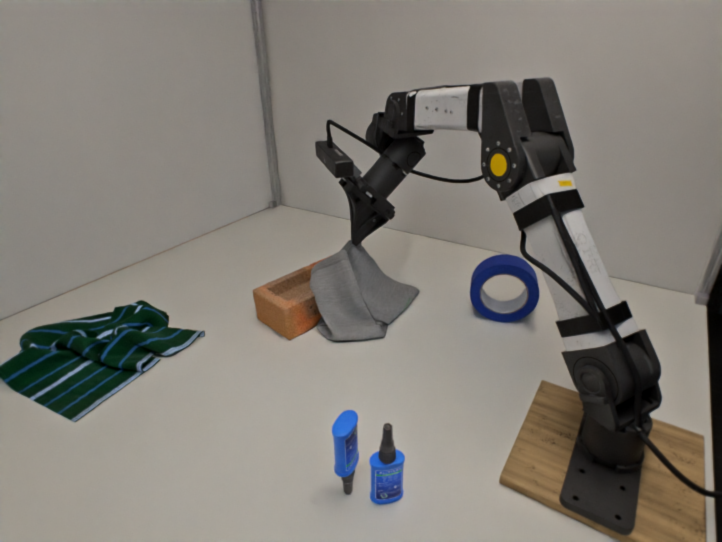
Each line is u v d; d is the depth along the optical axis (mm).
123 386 688
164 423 620
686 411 616
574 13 812
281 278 850
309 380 691
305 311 786
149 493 524
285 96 1252
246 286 961
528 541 464
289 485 529
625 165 863
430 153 1078
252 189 1336
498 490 516
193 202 1173
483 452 564
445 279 967
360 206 787
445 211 1117
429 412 626
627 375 466
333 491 521
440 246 1119
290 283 852
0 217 827
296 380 692
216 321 844
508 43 891
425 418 616
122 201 1013
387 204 770
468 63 948
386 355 741
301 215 1342
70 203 922
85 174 933
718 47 725
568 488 490
